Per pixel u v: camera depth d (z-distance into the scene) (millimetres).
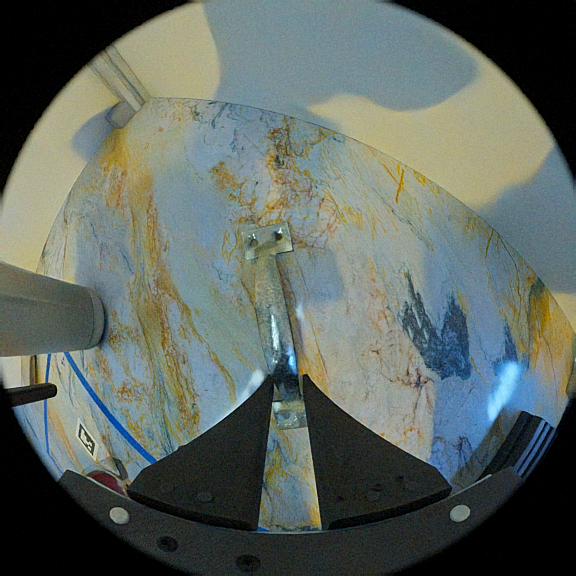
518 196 112
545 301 147
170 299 191
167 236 201
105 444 178
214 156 209
